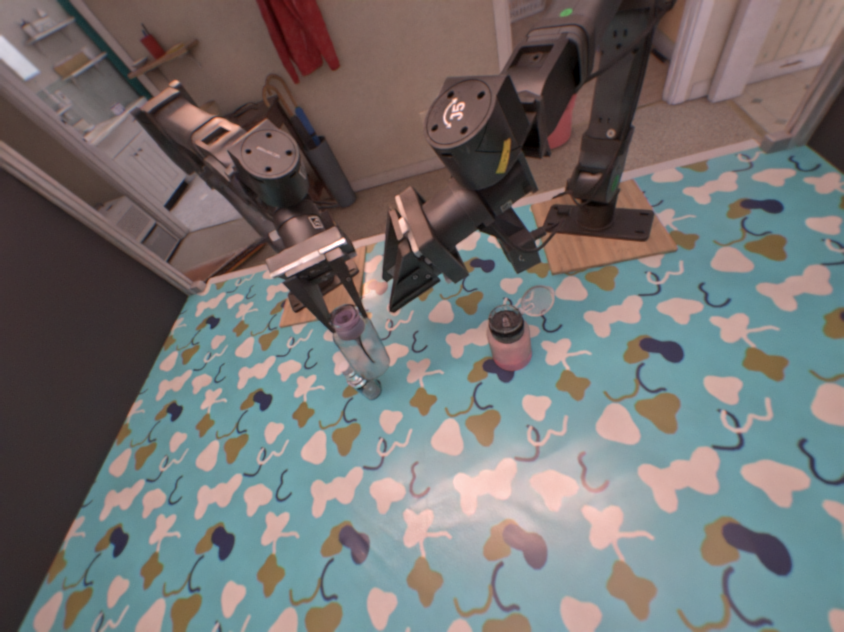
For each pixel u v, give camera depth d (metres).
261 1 1.604
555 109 0.318
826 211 0.536
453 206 0.321
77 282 0.746
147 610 0.527
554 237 0.671
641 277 0.574
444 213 0.325
